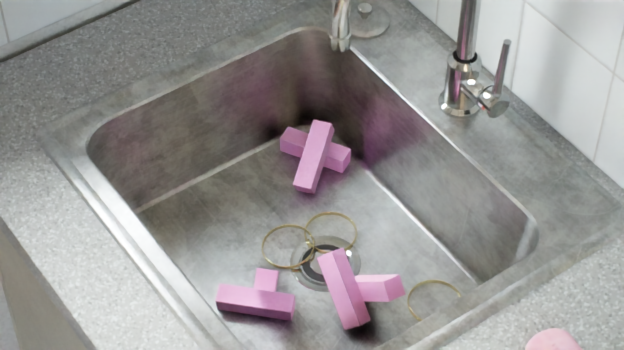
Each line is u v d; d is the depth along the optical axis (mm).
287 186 1845
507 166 1638
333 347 1671
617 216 1586
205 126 1804
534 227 1581
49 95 1722
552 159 1645
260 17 1819
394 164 1803
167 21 1814
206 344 1465
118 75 1746
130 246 1555
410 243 1779
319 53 1830
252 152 1886
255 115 1851
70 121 1688
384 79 1741
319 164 1824
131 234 1569
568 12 1551
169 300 1504
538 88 1670
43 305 1833
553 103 1657
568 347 1430
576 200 1602
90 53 1773
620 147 1582
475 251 1719
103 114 1697
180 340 1474
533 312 1498
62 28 1830
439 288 1731
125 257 1550
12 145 1665
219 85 1775
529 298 1510
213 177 1856
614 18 1486
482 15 1702
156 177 1805
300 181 1817
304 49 1826
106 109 1702
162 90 1725
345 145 1892
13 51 1804
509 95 1721
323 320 1698
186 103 1758
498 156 1649
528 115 1698
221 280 1740
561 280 1527
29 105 1711
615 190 1615
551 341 1436
